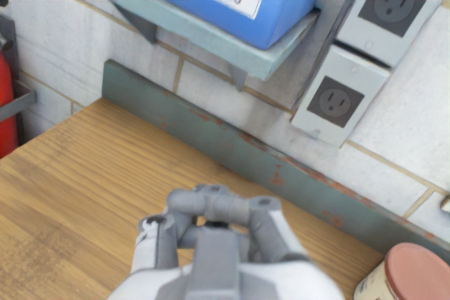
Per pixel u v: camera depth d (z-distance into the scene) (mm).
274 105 530
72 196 474
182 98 584
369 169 521
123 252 439
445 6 384
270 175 573
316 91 426
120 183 513
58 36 634
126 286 131
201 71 551
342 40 386
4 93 669
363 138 500
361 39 377
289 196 580
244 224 194
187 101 582
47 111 757
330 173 552
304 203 575
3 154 747
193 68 554
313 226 565
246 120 564
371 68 389
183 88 582
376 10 357
